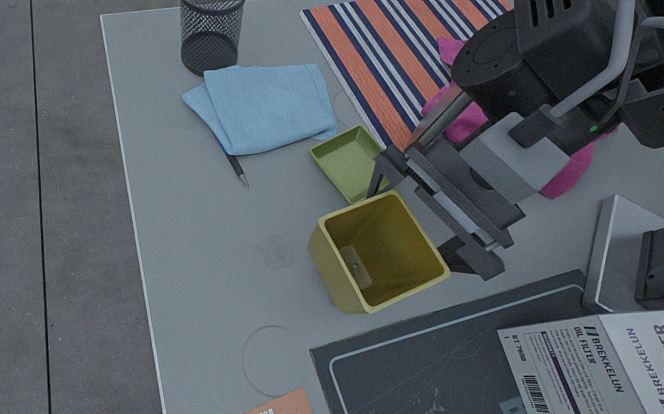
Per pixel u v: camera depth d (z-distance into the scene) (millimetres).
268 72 476
